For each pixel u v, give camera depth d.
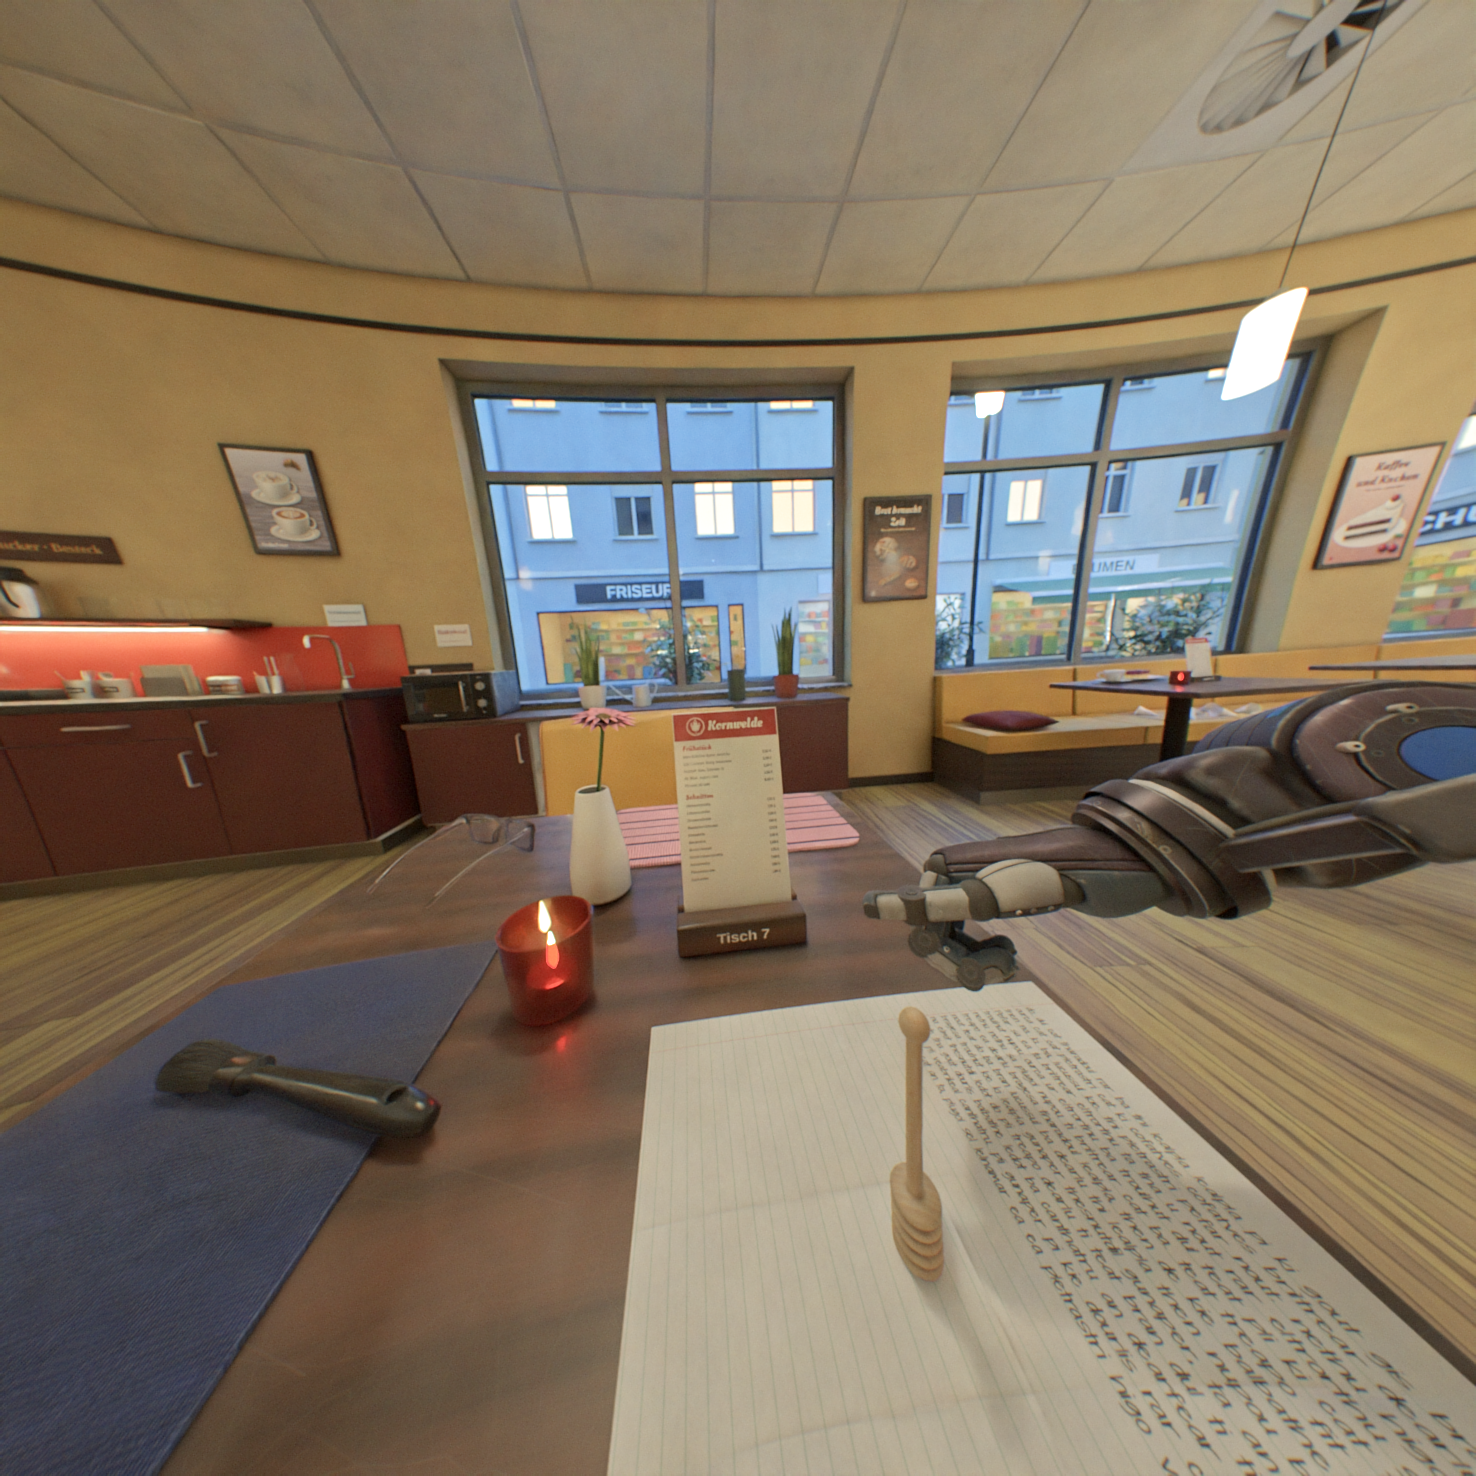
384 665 2.692
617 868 0.473
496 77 1.711
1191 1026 1.173
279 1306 0.210
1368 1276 0.210
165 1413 0.191
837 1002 0.328
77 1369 0.207
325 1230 0.230
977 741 2.619
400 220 2.146
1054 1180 0.227
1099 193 2.255
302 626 2.629
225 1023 0.358
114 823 2.226
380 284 2.394
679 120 1.806
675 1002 0.336
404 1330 0.197
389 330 2.425
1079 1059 0.284
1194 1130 0.251
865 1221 0.212
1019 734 2.534
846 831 0.617
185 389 2.413
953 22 1.668
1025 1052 0.287
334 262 2.356
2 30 1.800
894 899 0.216
